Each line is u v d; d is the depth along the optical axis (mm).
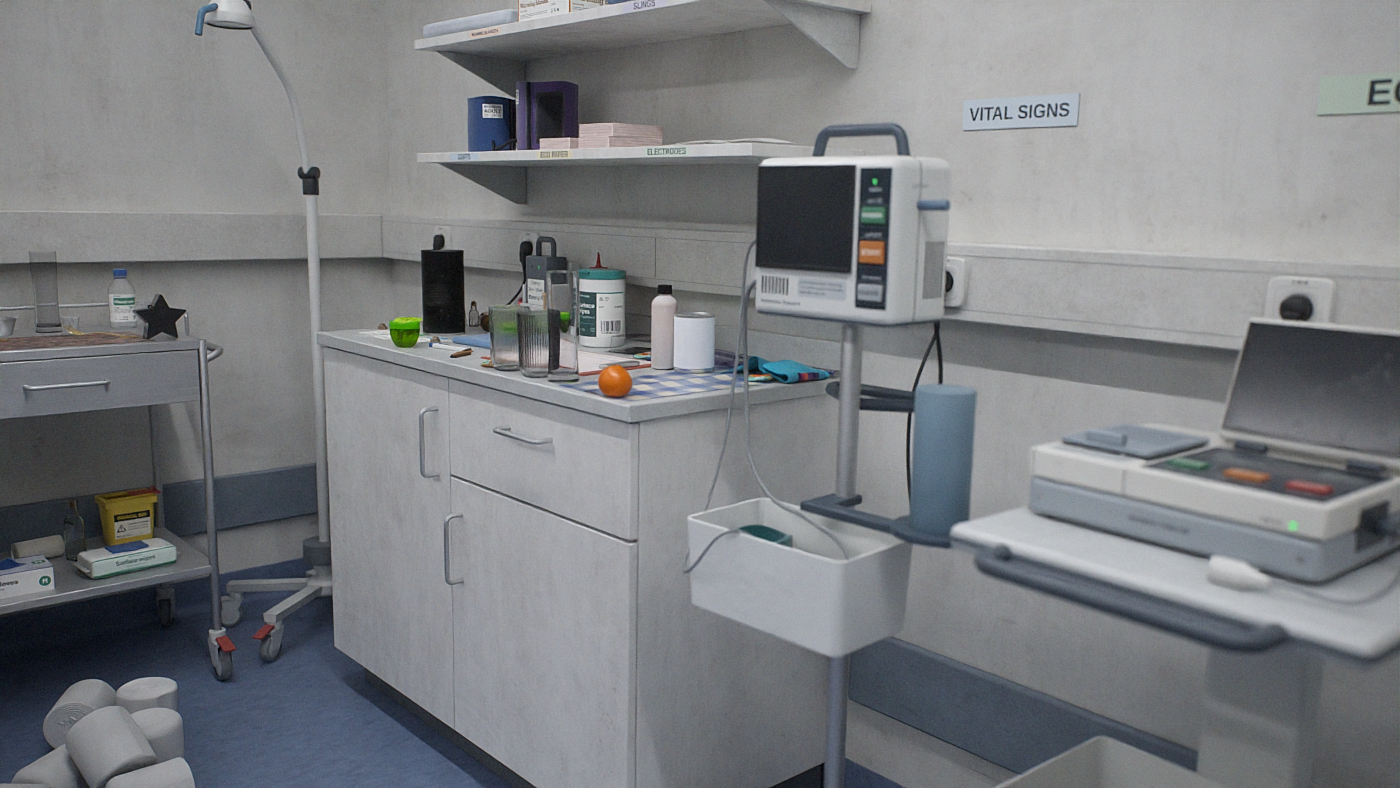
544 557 2108
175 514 3285
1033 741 1986
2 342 2656
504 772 2439
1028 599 1993
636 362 2252
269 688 2873
